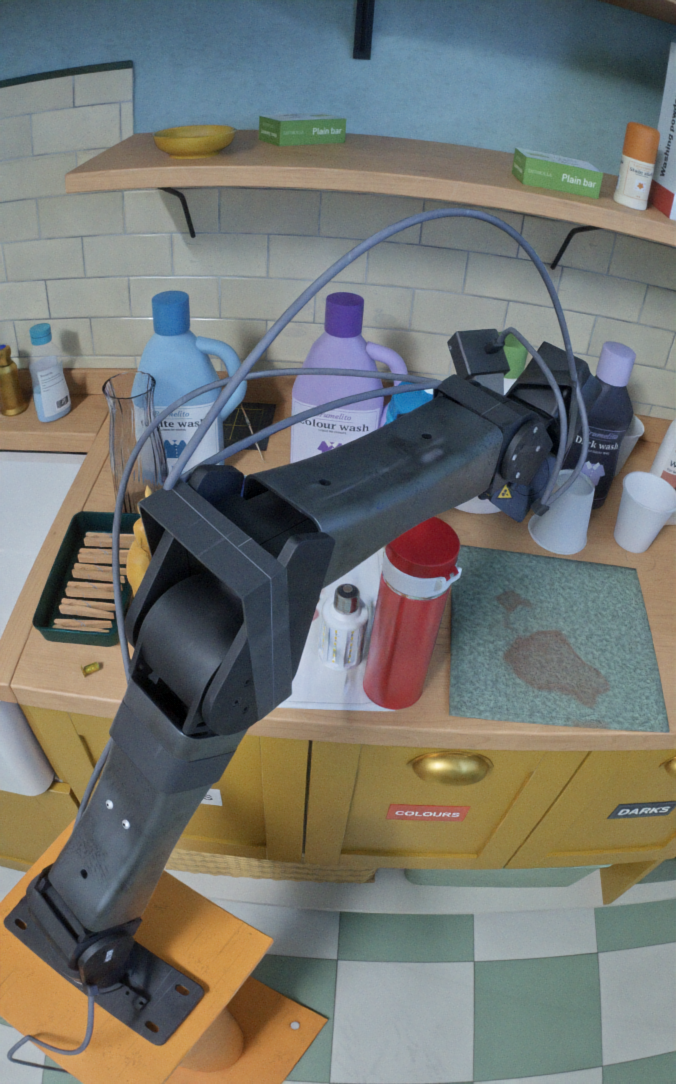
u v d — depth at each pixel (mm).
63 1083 1019
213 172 657
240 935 552
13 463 1089
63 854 421
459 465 419
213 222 947
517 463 473
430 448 421
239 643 332
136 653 374
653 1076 1053
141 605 370
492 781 833
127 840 397
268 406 1148
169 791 370
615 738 732
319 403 907
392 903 1304
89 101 797
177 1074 1070
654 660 798
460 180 655
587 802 862
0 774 868
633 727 727
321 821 920
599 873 1348
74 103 797
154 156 699
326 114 772
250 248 977
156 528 364
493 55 739
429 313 1039
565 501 891
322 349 869
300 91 802
